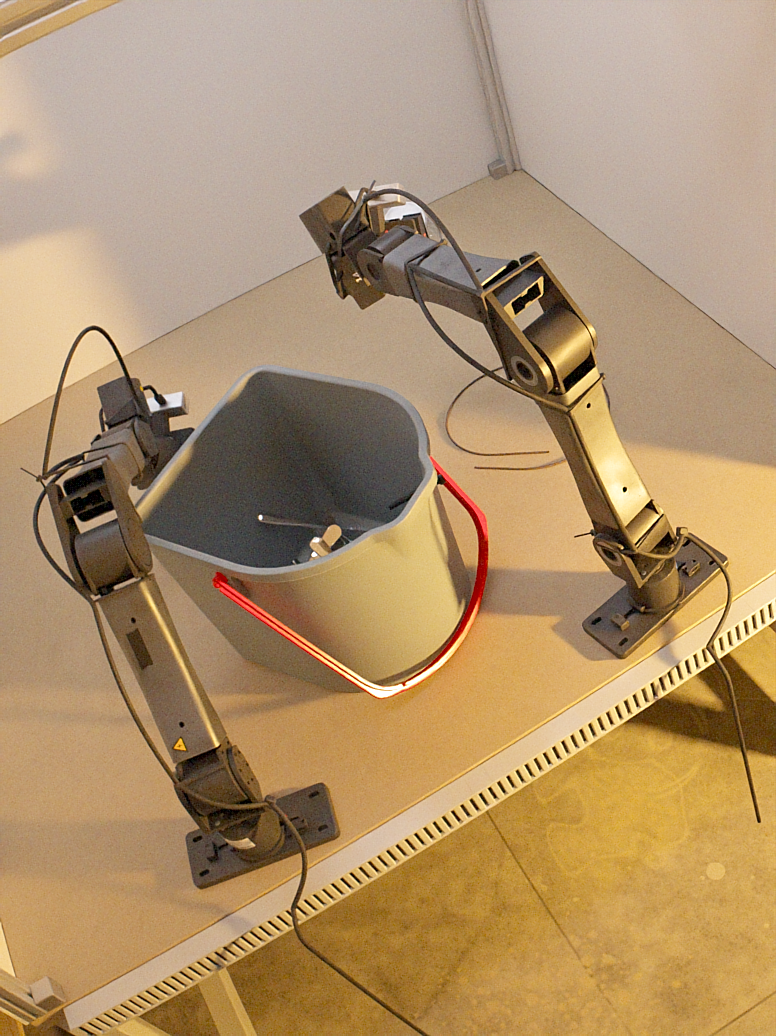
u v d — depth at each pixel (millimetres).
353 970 1681
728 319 1664
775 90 1260
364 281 1215
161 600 1014
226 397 1253
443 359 1690
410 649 1208
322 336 1763
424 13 1854
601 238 1910
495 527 1414
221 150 1726
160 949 957
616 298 1773
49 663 1258
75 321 1679
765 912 1755
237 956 997
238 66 1675
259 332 1789
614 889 1803
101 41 1494
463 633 1263
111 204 1633
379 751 1158
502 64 1949
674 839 1875
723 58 1319
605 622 1273
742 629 1291
